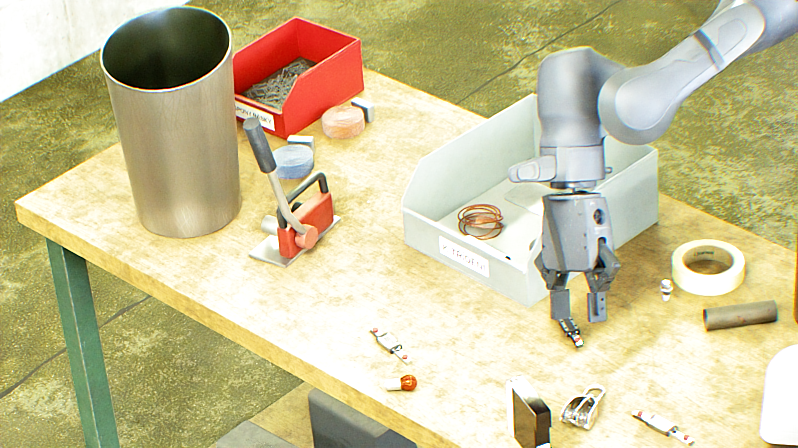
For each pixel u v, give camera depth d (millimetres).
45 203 3488
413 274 3211
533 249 3060
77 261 3556
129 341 4627
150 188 3298
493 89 5296
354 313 3150
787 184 4822
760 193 4805
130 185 3501
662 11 5528
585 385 2954
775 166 4887
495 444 2877
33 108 5481
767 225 4701
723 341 2996
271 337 3126
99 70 5600
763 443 2812
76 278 3570
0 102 5527
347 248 3285
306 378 3093
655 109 2698
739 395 2897
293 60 3727
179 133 3199
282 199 3163
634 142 2727
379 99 3630
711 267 3140
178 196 3291
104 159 3576
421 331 3096
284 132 3550
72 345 3660
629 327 3047
